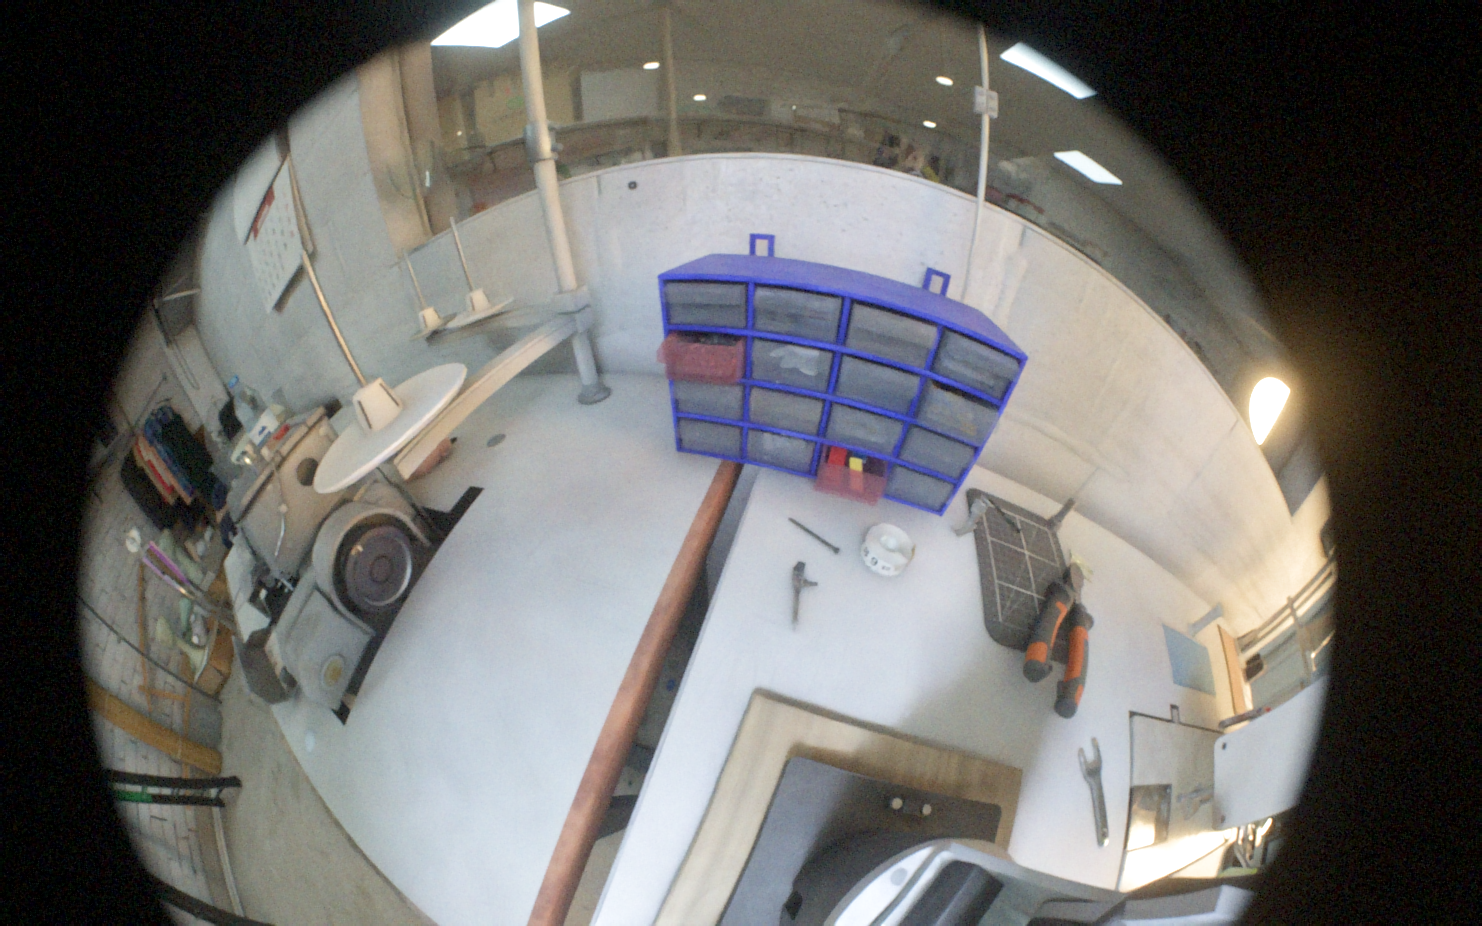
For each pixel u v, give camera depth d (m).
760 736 0.189
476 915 0.126
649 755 0.833
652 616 0.229
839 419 0.248
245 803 0.524
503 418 0.375
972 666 0.212
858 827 0.146
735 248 0.248
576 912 0.641
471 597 0.242
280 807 0.602
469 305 0.273
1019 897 0.055
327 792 0.150
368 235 0.199
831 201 0.179
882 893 0.080
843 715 0.203
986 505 0.249
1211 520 0.146
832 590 0.248
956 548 0.265
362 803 0.153
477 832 0.156
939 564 0.257
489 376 0.219
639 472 0.301
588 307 0.286
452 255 0.270
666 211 0.223
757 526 0.280
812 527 0.278
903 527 0.277
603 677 0.209
